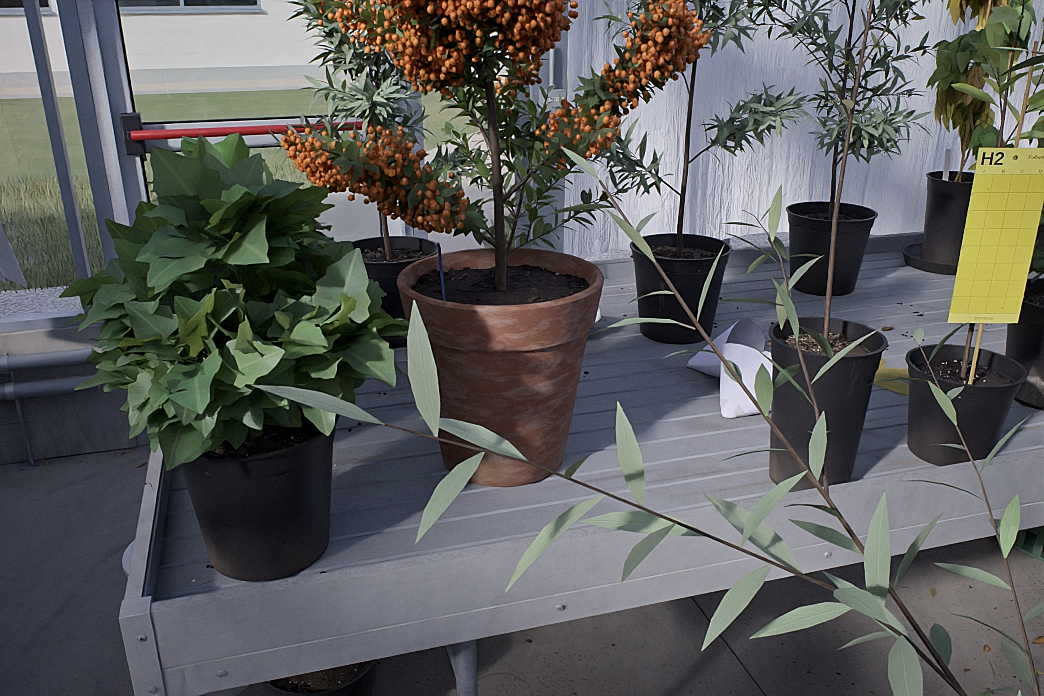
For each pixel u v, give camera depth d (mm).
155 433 967
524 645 2133
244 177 1015
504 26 1047
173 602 1015
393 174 1088
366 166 1100
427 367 299
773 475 1338
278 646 1065
